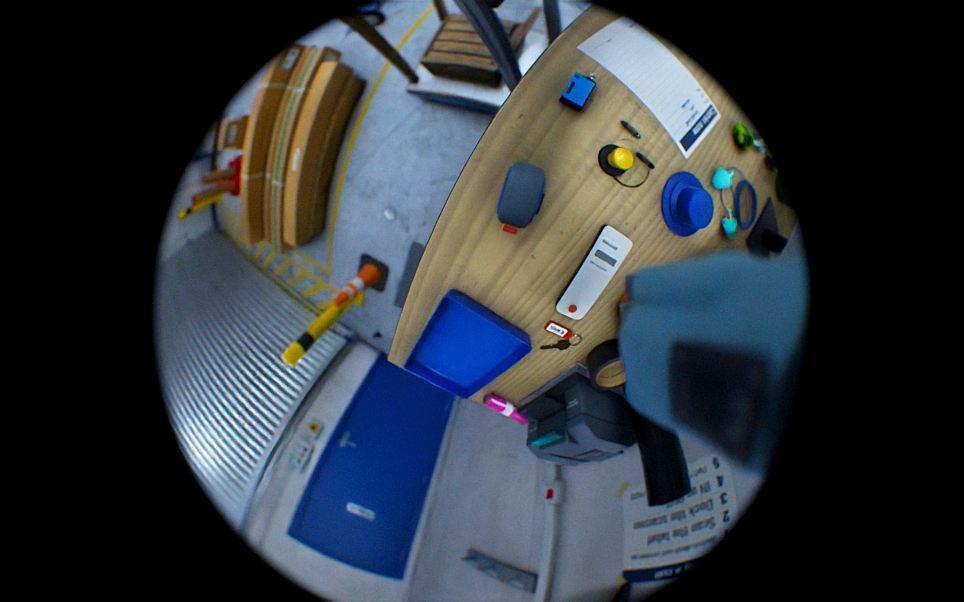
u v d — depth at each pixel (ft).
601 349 1.073
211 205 3.098
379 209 3.685
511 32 0.827
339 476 3.258
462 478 3.620
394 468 4.222
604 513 1.032
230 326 3.256
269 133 1.518
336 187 3.398
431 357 1.411
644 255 0.757
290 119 1.514
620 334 0.278
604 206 0.685
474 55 1.158
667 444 0.662
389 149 2.886
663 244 0.697
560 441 1.008
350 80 1.538
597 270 0.821
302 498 2.204
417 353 1.413
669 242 0.681
